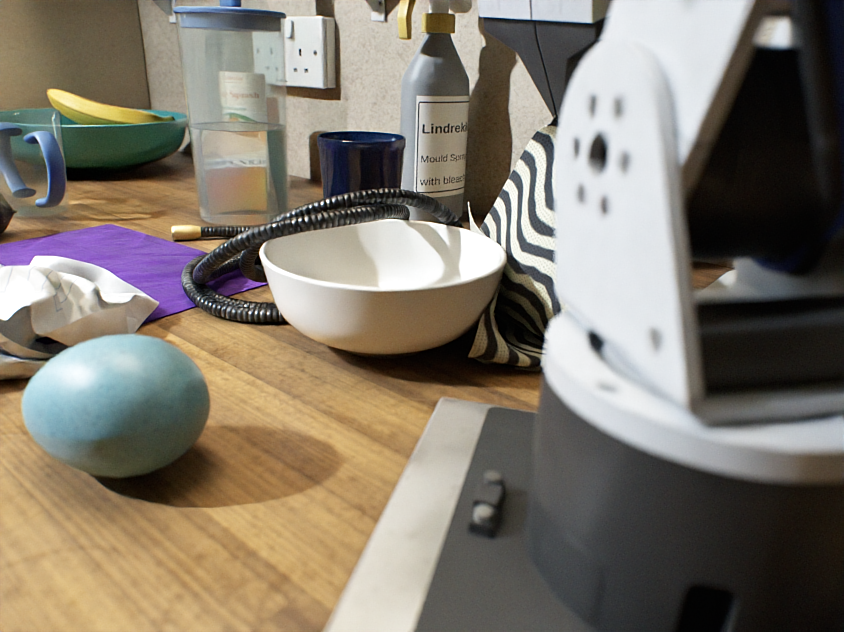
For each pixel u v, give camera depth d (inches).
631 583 6.26
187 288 17.46
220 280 19.75
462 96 26.29
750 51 4.94
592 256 6.86
